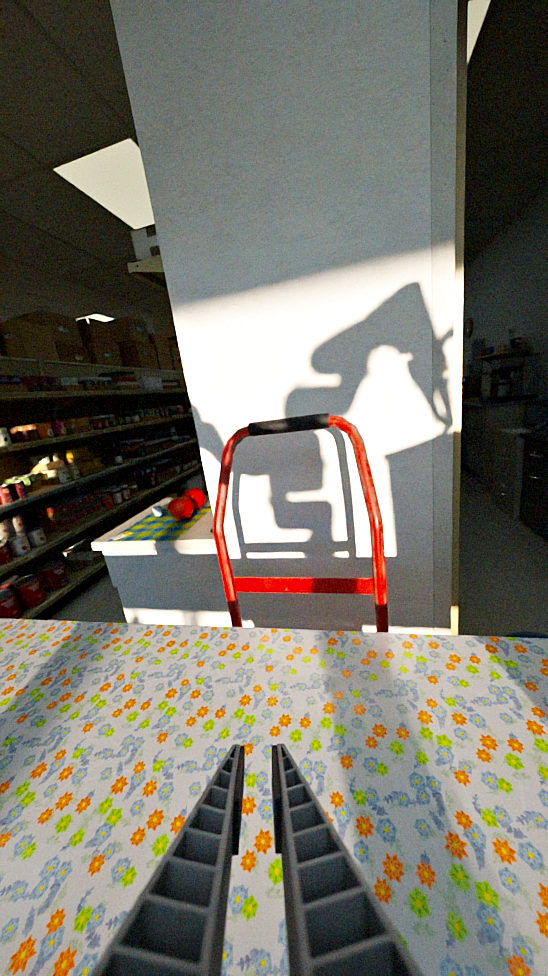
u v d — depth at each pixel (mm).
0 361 2435
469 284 4904
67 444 2898
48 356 2911
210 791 98
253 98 643
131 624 649
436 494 785
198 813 88
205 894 68
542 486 2292
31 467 2486
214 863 77
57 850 318
